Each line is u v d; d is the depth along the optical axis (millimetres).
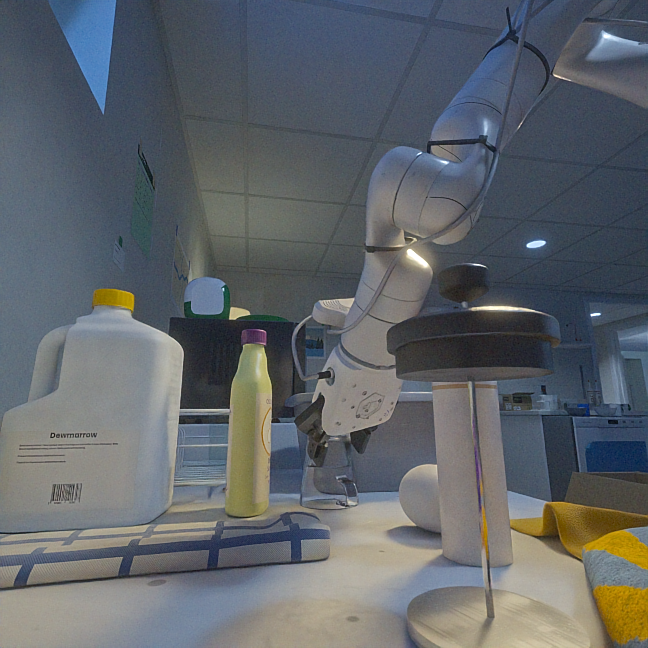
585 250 3321
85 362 468
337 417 469
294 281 3837
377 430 648
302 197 2498
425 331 220
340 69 1594
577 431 2983
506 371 227
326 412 473
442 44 1494
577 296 4379
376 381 466
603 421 3037
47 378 509
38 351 513
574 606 258
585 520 383
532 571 314
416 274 397
